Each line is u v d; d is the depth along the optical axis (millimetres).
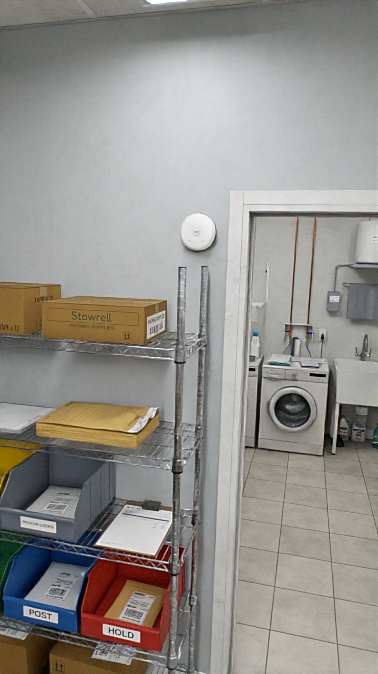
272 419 4536
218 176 1683
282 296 5035
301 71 1566
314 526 3329
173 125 1694
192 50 1639
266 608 2530
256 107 1617
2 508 1678
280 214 1708
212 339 1781
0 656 1846
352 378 4401
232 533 1870
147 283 1809
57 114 1791
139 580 1978
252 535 3197
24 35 1775
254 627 2397
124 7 1607
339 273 4860
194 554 1874
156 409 1763
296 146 1605
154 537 1679
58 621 1708
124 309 1489
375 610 2540
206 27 1616
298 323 5034
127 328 1496
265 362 4638
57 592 1841
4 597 1740
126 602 1819
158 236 1770
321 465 4333
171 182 1727
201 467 1872
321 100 1565
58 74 1767
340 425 4949
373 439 4771
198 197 1712
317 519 3421
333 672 2148
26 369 1996
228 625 1938
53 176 1834
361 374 4373
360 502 3684
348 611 2527
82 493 1664
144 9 1616
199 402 1770
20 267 1929
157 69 1677
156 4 1453
